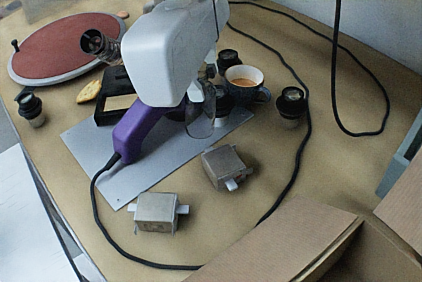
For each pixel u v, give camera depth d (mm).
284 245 323
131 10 875
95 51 511
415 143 432
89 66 669
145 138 553
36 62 699
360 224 312
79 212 468
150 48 293
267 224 365
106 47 531
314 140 529
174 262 411
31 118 573
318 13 781
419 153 302
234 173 467
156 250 424
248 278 301
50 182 507
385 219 298
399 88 600
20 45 766
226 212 456
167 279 396
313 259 290
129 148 498
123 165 519
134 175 505
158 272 403
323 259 290
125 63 308
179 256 417
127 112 507
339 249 319
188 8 338
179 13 313
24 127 598
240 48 712
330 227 318
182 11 315
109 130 572
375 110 564
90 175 509
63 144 561
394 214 295
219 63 601
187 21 313
